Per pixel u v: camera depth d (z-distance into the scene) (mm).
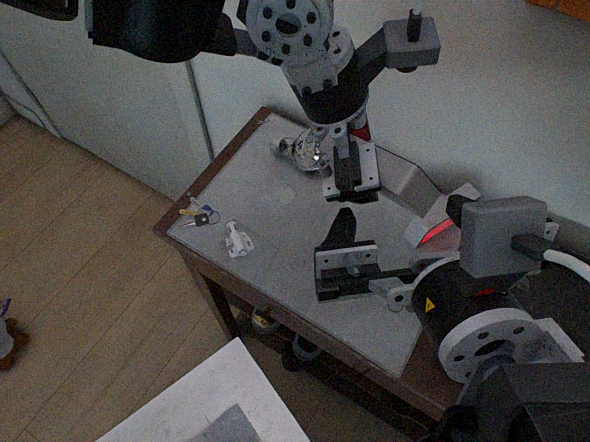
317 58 262
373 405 1160
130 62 960
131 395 1257
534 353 225
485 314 209
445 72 534
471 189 612
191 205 665
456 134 602
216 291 906
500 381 182
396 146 690
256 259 619
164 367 1299
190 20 229
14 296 1408
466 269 203
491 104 533
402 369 543
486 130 568
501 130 555
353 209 666
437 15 483
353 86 298
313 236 640
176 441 784
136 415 806
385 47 280
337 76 284
